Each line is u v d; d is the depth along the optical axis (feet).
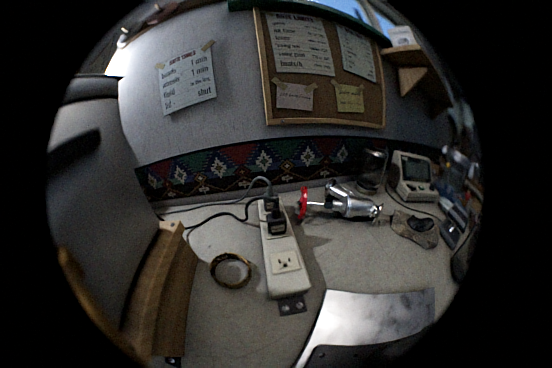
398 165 0.859
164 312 0.217
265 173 1.090
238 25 0.461
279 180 1.136
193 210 1.048
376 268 0.420
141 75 0.497
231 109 0.820
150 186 1.005
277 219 0.588
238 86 0.743
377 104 0.810
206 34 0.465
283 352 0.195
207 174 1.034
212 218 0.943
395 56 0.376
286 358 0.167
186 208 1.081
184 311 0.316
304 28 0.475
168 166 0.948
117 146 0.221
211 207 1.072
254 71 0.698
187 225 0.878
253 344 0.235
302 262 0.480
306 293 0.425
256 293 0.452
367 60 0.577
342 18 0.312
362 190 0.996
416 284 0.205
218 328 0.291
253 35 0.532
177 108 0.735
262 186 1.145
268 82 0.710
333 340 0.187
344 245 0.608
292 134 0.956
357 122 0.884
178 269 0.418
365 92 0.760
